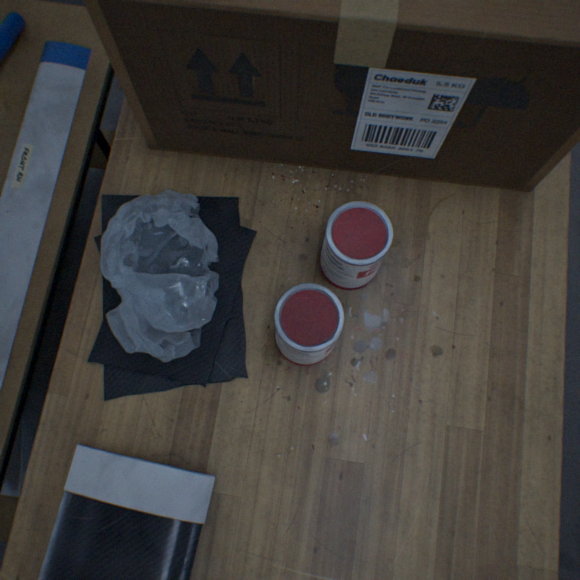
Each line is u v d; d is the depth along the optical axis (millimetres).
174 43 531
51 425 649
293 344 572
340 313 580
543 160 647
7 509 1340
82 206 1536
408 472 636
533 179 691
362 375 664
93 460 628
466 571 609
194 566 611
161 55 551
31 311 971
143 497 607
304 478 634
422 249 704
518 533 619
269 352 671
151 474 613
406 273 696
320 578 608
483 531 620
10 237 993
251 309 684
